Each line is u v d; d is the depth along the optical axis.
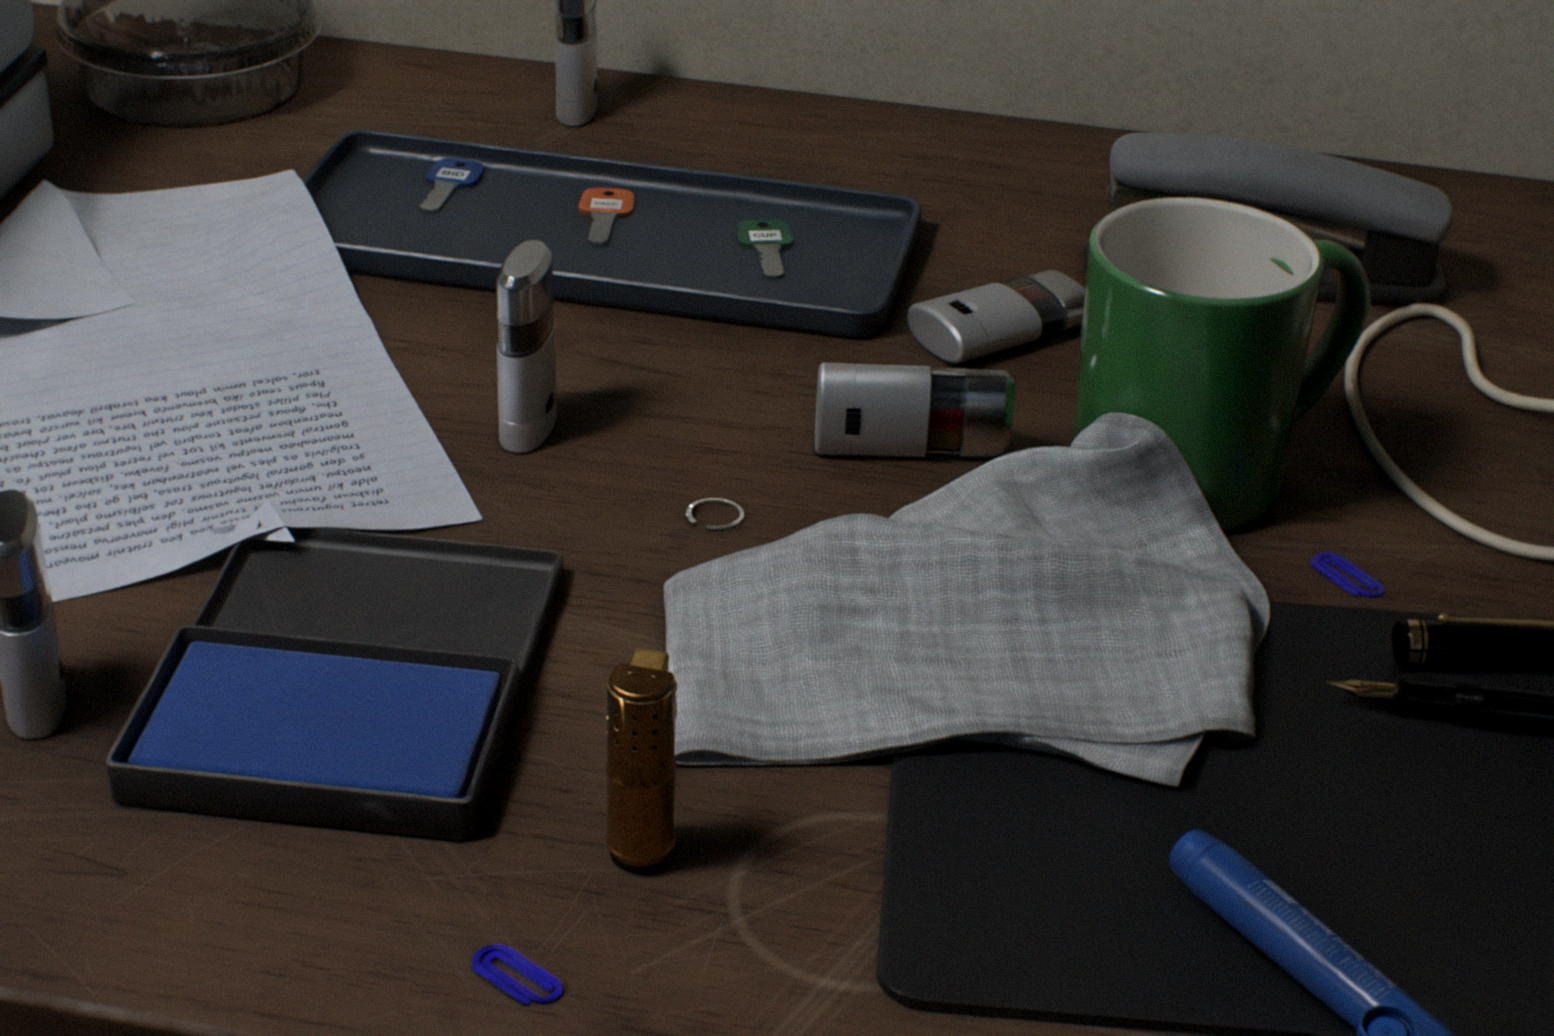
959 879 0.736
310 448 0.928
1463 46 1.140
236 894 0.726
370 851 0.744
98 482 0.904
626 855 0.735
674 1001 0.696
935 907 0.726
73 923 0.714
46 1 1.278
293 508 0.888
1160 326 0.855
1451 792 0.778
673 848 0.750
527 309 0.900
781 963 0.710
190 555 0.861
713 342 1.005
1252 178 1.025
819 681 0.807
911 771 0.777
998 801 0.767
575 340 1.003
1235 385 0.863
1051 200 1.123
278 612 0.837
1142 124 1.192
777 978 0.705
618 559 0.875
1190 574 0.849
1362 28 1.145
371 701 0.781
